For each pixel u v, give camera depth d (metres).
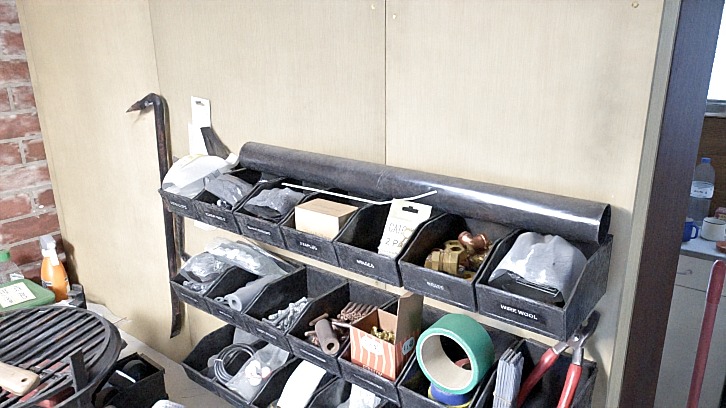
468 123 0.741
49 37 1.423
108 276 1.562
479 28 0.699
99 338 0.993
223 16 0.992
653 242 0.795
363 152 0.868
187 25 1.062
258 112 0.998
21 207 1.597
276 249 1.064
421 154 0.801
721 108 2.455
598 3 0.607
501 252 0.641
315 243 0.754
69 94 1.434
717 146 2.520
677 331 2.402
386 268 0.686
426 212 0.727
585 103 0.642
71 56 1.376
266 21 0.929
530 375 0.706
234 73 1.012
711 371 2.358
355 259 0.715
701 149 2.562
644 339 0.895
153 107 1.206
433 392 0.724
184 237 1.260
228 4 0.976
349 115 0.867
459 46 0.722
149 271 1.404
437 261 0.632
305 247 0.774
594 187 0.659
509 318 0.600
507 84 0.694
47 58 1.459
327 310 0.908
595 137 0.644
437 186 0.725
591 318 0.683
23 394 0.773
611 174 0.643
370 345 0.759
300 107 0.929
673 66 0.675
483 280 0.614
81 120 1.429
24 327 1.024
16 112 1.546
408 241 0.686
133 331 1.549
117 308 1.577
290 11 0.890
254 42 0.959
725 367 2.320
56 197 1.648
